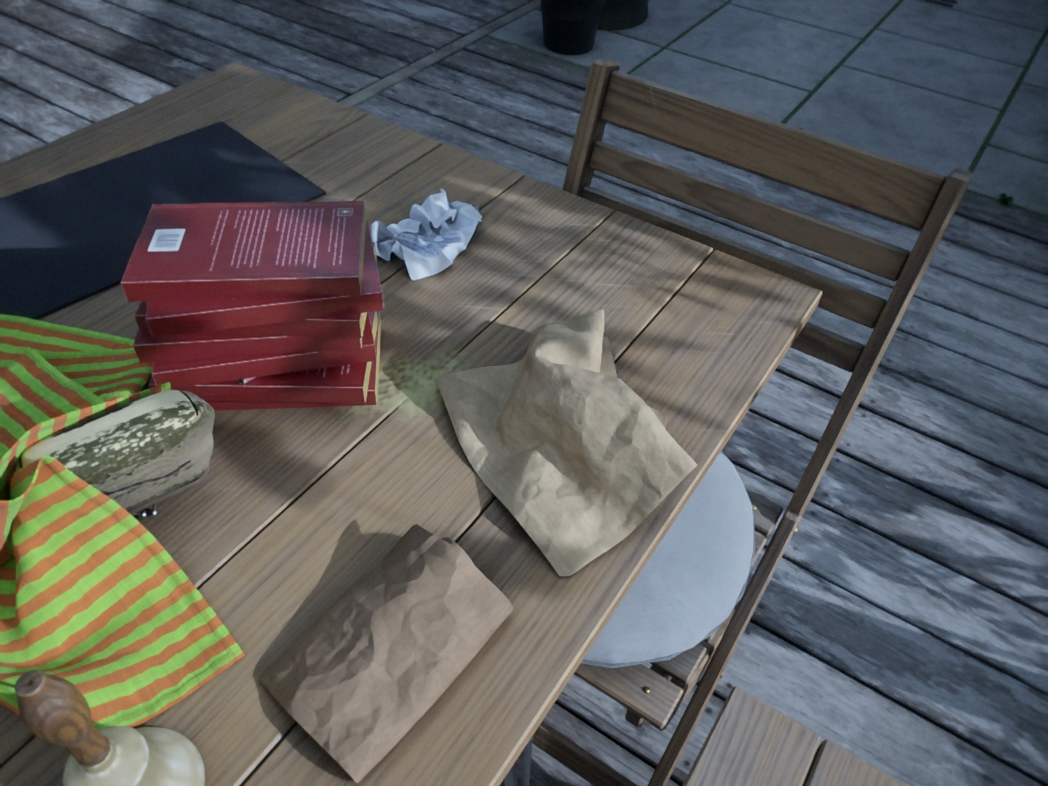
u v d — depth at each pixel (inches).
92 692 20.05
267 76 45.64
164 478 23.44
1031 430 69.92
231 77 45.35
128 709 20.32
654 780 42.71
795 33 128.87
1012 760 50.04
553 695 21.44
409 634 21.23
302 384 26.86
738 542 36.16
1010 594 58.39
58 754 19.77
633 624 32.85
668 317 32.43
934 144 105.11
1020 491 65.16
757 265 36.56
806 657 54.23
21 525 21.20
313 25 122.86
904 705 52.47
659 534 25.14
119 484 22.28
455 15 127.95
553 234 36.09
